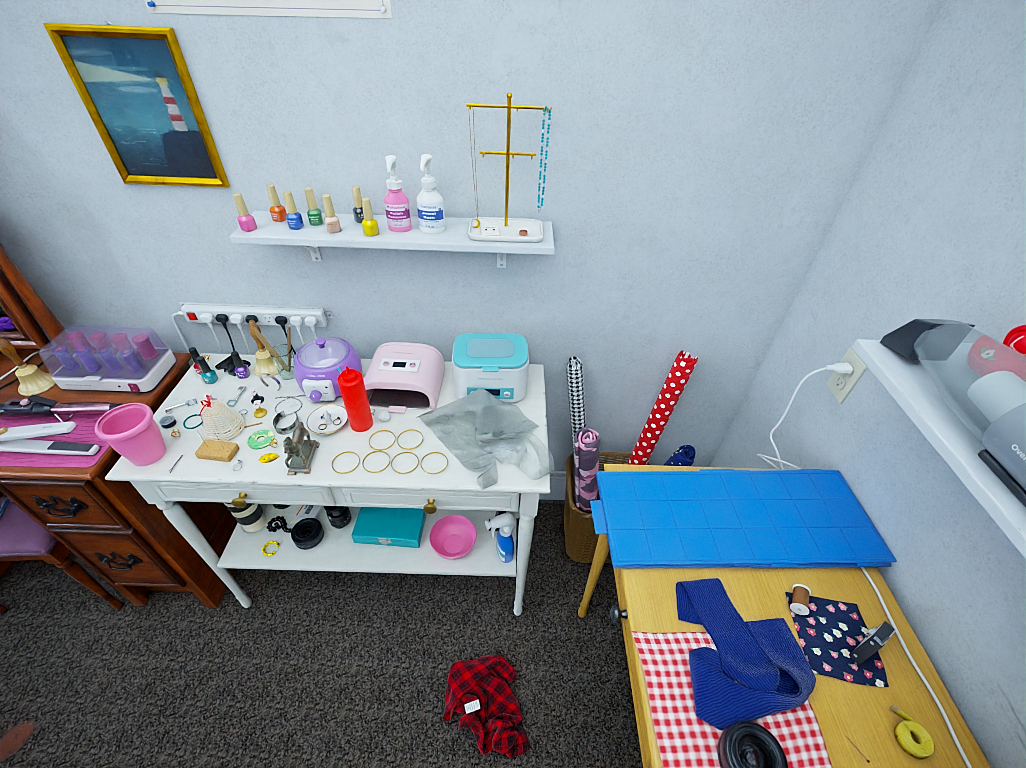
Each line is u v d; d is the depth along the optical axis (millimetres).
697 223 1168
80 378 1220
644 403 1587
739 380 1512
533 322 1374
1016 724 715
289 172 1101
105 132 1040
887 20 897
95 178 1117
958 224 834
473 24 911
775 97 985
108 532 1245
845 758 727
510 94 937
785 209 1142
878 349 758
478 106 953
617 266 1250
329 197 1040
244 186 1125
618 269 1256
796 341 1291
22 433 1051
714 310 1337
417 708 1401
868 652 797
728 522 994
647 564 925
